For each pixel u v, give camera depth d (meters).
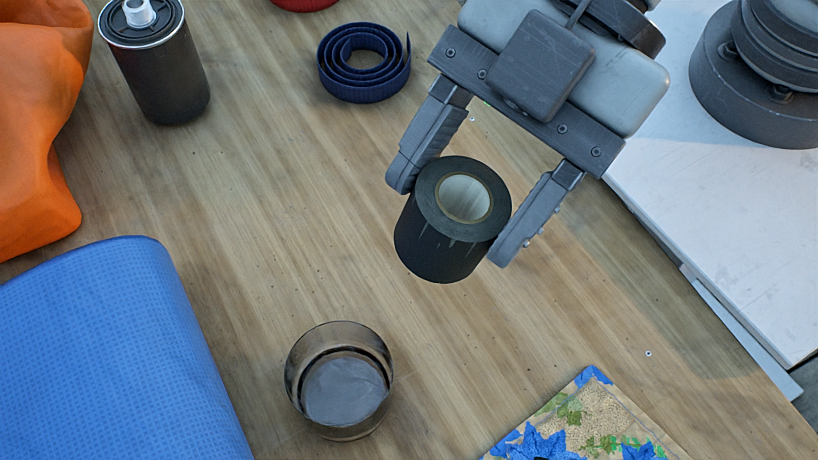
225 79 0.775
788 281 0.623
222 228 0.676
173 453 0.472
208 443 0.484
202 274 0.650
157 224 0.678
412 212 0.342
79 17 0.710
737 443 0.570
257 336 0.618
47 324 0.521
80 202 0.691
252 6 0.834
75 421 0.484
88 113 0.750
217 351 0.611
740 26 0.670
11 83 0.606
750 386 0.595
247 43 0.803
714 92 0.702
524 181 0.704
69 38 0.652
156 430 0.480
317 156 0.720
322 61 0.788
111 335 0.515
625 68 0.293
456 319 0.626
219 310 0.631
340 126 0.740
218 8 0.833
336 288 0.642
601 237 0.670
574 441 0.567
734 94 0.680
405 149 0.331
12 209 0.604
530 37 0.282
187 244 0.667
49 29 0.645
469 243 0.332
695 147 0.700
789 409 0.585
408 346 0.613
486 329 0.621
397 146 0.727
